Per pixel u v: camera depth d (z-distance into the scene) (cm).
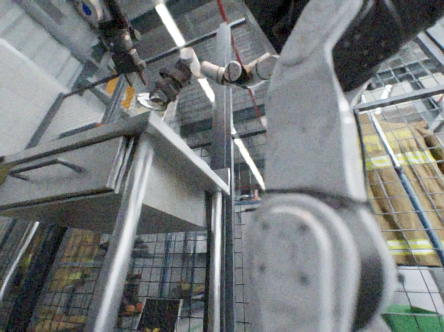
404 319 118.9
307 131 27.1
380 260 16.5
